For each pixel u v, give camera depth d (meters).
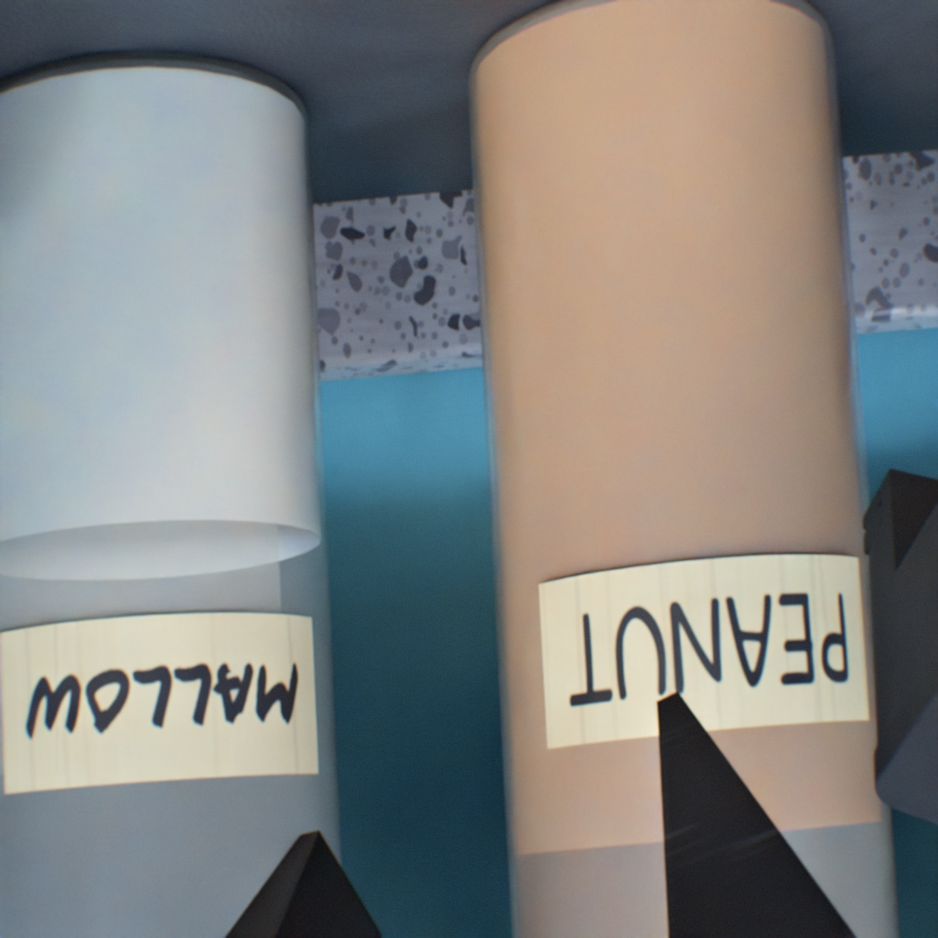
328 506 0.619
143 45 0.395
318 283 0.602
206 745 0.382
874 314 0.597
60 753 0.381
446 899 0.604
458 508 0.618
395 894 0.605
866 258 0.598
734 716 0.366
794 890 0.109
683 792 0.122
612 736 0.371
